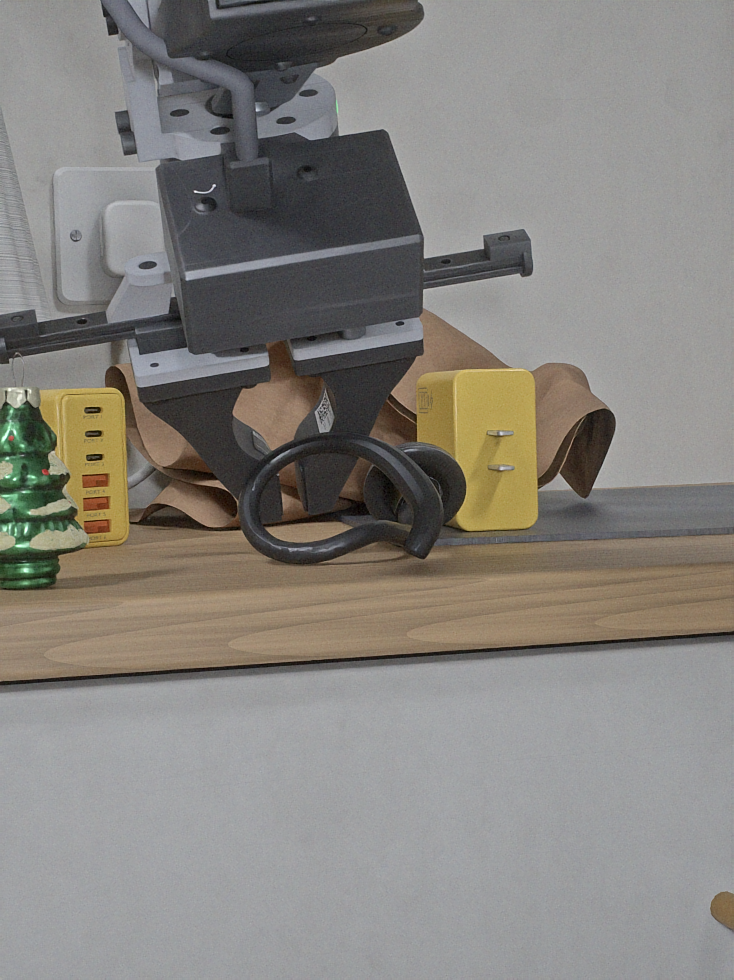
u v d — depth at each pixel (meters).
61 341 0.629
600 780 0.603
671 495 0.939
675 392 1.107
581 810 0.601
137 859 0.563
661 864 0.610
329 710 0.577
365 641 0.571
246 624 0.561
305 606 0.566
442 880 0.589
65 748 0.555
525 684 0.594
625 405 1.099
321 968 0.579
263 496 0.671
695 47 1.103
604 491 0.994
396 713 0.583
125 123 0.601
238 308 0.528
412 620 0.575
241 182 0.520
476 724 0.590
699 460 1.113
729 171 1.112
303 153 0.544
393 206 0.530
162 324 0.629
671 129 1.101
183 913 0.567
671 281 1.104
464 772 0.590
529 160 1.077
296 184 0.536
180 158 0.588
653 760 0.607
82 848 0.558
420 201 1.060
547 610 0.587
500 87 1.071
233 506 0.835
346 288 0.531
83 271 1.003
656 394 1.104
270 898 0.574
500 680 0.592
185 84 0.568
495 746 0.592
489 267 0.646
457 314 1.069
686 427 1.110
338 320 0.540
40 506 0.570
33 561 0.576
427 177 1.061
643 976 0.609
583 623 0.590
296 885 0.576
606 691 0.602
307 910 0.578
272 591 0.563
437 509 0.626
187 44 0.478
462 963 0.592
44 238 1.004
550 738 0.597
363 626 0.571
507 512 0.731
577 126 1.085
